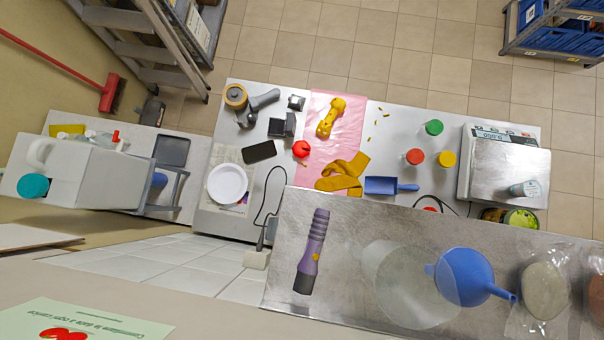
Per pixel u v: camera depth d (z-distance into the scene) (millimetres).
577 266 493
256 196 1050
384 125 1079
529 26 1777
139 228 979
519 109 1996
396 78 2061
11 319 304
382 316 489
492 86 2030
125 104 1833
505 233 505
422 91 2039
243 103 1057
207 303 445
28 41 1198
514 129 1062
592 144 1941
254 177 1061
